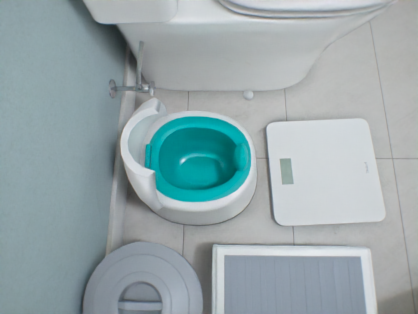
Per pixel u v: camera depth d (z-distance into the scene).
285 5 0.573
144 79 1.052
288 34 0.657
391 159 0.940
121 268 0.612
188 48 0.749
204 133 0.867
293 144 0.940
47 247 0.525
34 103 0.487
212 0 0.631
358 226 0.888
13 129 0.436
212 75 0.922
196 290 0.605
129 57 0.964
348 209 0.879
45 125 0.519
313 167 0.917
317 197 0.892
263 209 0.913
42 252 0.509
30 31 0.473
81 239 0.658
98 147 0.752
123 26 0.665
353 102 0.998
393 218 0.890
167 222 0.914
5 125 0.419
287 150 0.935
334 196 0.891
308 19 0.610
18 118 0.447
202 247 0.890
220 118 0.838
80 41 0.648
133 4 0.565
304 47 0.746
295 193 0.898
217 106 1.013
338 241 0.879
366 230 0.884
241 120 0.996
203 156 0.931
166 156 0.890
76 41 0.629
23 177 0.460
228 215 0.863
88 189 0.694
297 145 0.939
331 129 0.949
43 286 0.511
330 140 0.939
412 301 0.826
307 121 0.959
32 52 0.479
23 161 0.459
